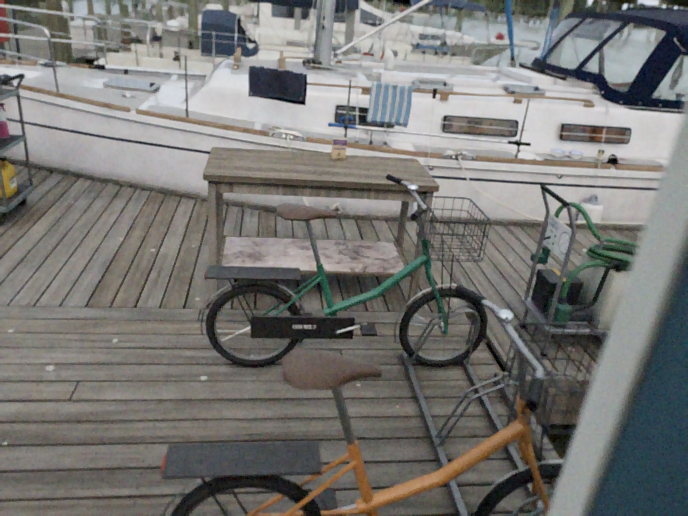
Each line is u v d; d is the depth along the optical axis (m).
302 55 11.757
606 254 3.239
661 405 0.707
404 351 3.307
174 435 2.533
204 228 4.688
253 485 1.723
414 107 5.818
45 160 6.027
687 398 0.664
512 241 5.046
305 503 1.754
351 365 1.587
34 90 5.691
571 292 3.435
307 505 1.790
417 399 2.898
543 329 3.335
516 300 4.023
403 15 6.660
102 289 3.634
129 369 2.926
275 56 11.449
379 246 4.062
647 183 5.735
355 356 3.215
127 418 2.604
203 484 1.729
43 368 2.871
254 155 3.649
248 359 3.017
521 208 5.686
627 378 0.755
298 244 3.963
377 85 5.153
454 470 1.807
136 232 4.483
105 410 2.638
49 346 3.039
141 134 5.552
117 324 3.290
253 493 2.289
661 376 0.708
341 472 1.735
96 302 3.486
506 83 6.338
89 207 4.863
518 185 5.561
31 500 2.172
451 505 2.321
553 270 3.530
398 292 3.967
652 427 0.722
